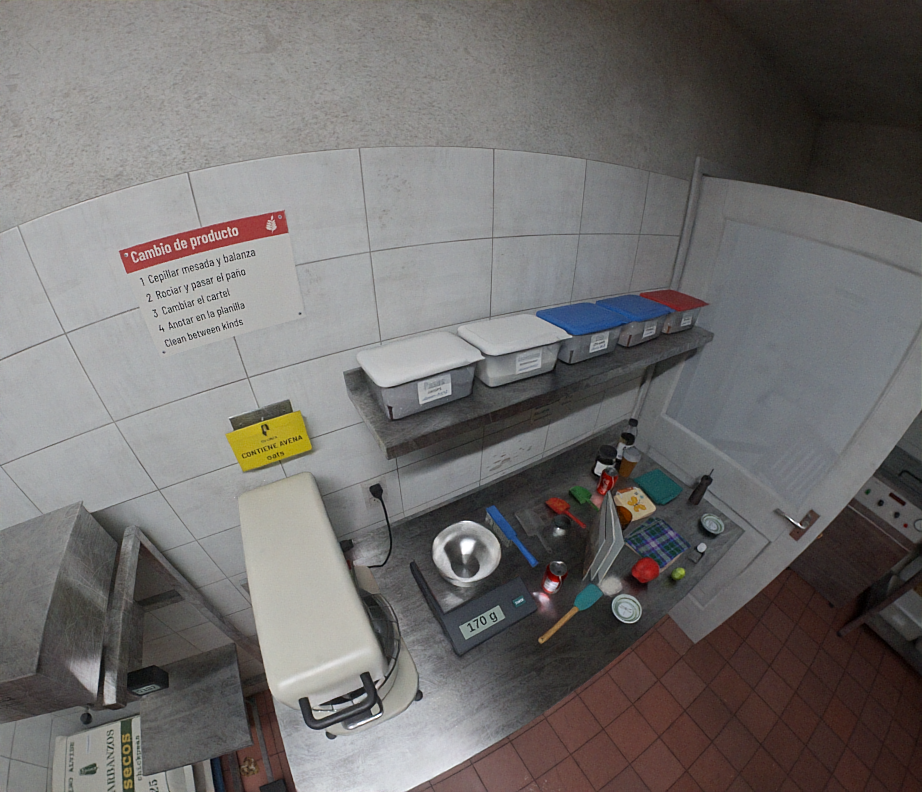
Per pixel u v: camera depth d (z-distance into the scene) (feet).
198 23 1.038
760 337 3.114
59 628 1.209
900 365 1.826
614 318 2.650
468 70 1.704
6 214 1.075
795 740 3.186
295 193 1.755
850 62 1.680
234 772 3.663
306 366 2.397
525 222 2.502
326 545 1.975
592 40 1.799
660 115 2.398
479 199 2.248
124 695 1.340
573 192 2.515
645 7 1.711
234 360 2.134
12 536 1.505
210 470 2.464
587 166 2.421
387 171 1.898
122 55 0.970
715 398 3.882
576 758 3.853
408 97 1.692
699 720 3.892
